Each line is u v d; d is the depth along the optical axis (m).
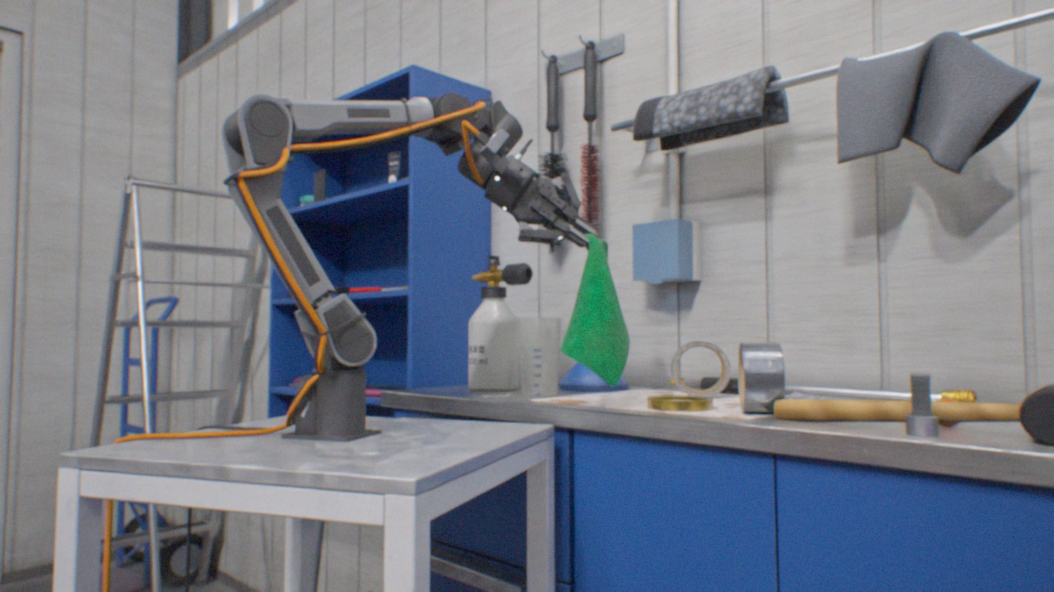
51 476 2.981
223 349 2.928
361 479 0.663
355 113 0.925
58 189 3.037
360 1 2.289
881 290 1.158
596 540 1.010
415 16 2.077
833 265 1.208
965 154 0.961
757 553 0.842
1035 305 1.012
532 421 1.086
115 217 3.187
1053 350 0.996
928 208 1.111
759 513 0.842
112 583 2.837
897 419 0.803
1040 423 0.686
